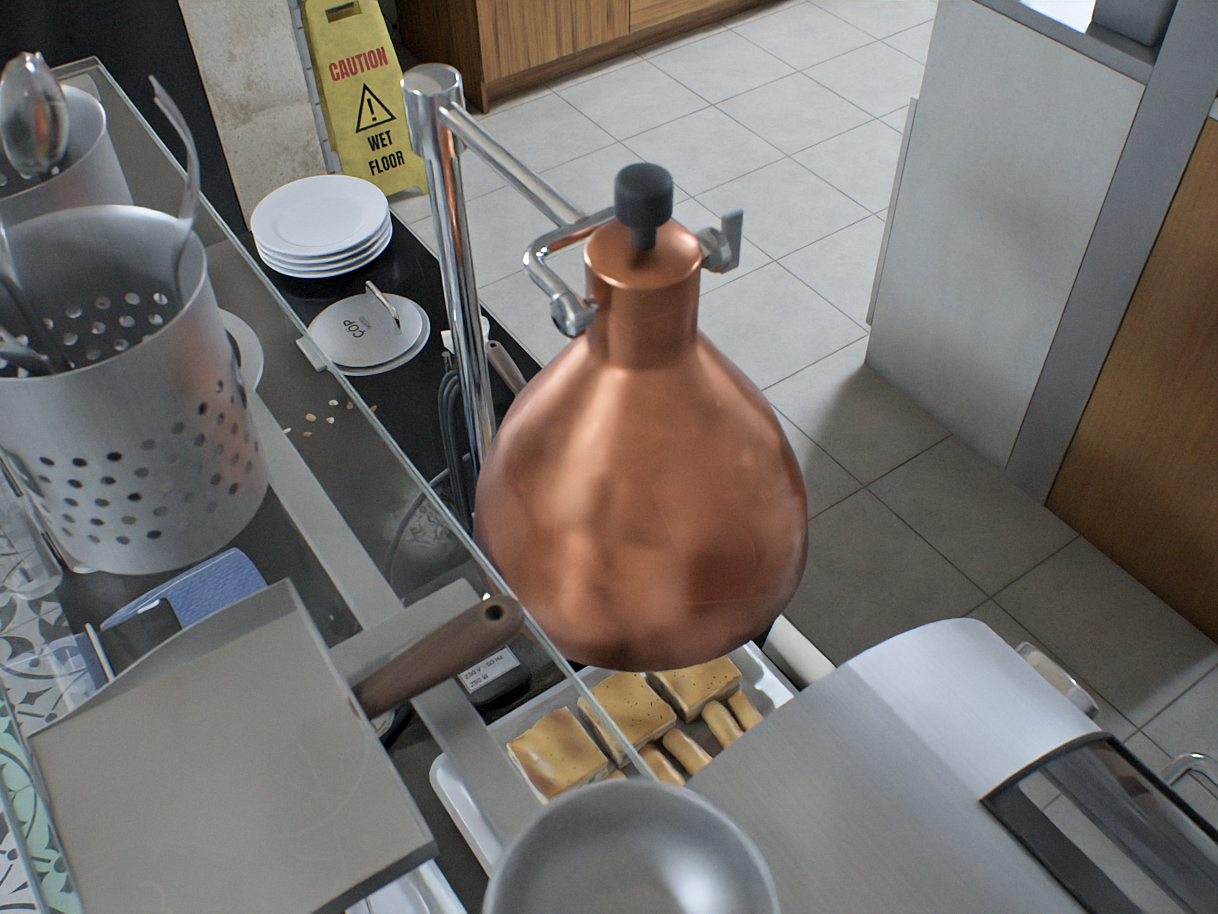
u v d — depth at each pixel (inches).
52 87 18.02
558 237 20.82
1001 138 73.24
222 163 96.45
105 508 17.91
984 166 75.51
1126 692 74.32
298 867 15.80
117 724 17.39
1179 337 68.40
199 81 90.79
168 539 18.82
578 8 122.84
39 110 17.87
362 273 54.27
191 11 87.02
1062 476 82.23
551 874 15.06
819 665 37.40
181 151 93.60
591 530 21.24
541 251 20.56
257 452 20.01
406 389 48.71
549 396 21.69
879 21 138.78
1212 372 67.50
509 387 46.43
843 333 99.20
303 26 103.03
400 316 51.29
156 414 17.04
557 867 15.11
